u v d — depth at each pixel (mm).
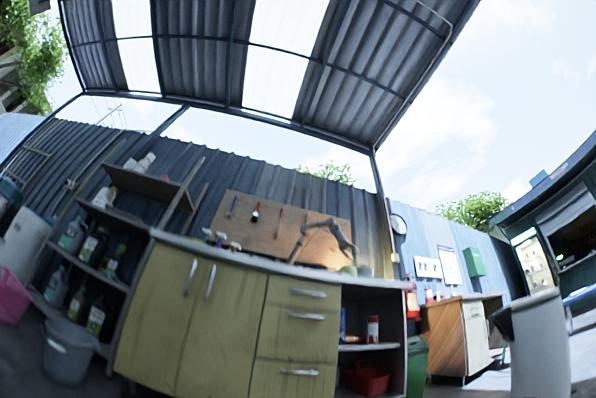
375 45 1568
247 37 1630
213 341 579
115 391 331
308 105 2250
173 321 571
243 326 651
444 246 2109
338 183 2182
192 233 1362
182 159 1774
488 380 597
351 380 787
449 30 1142
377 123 2438
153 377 407
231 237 1429
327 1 1234
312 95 2123
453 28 1060
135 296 563
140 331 493
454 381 818
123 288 681
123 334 454
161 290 622
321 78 2010
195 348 540
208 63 1899
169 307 597
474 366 718
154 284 624
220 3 1274
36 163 1002
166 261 699
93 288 835
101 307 638
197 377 472
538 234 1859
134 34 1374
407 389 723
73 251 711
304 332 700
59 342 226
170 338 527
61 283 568
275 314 717
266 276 806
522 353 285
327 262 1538
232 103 2422
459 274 1896
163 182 1130
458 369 773
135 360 416
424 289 1502
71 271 773
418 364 829
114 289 912
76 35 1012
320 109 2385
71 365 223
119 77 1887
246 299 721
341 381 911
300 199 1907
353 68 1837
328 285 859
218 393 457
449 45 1280
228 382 497
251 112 2535
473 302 1060
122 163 1381
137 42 1485
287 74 2012
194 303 644
